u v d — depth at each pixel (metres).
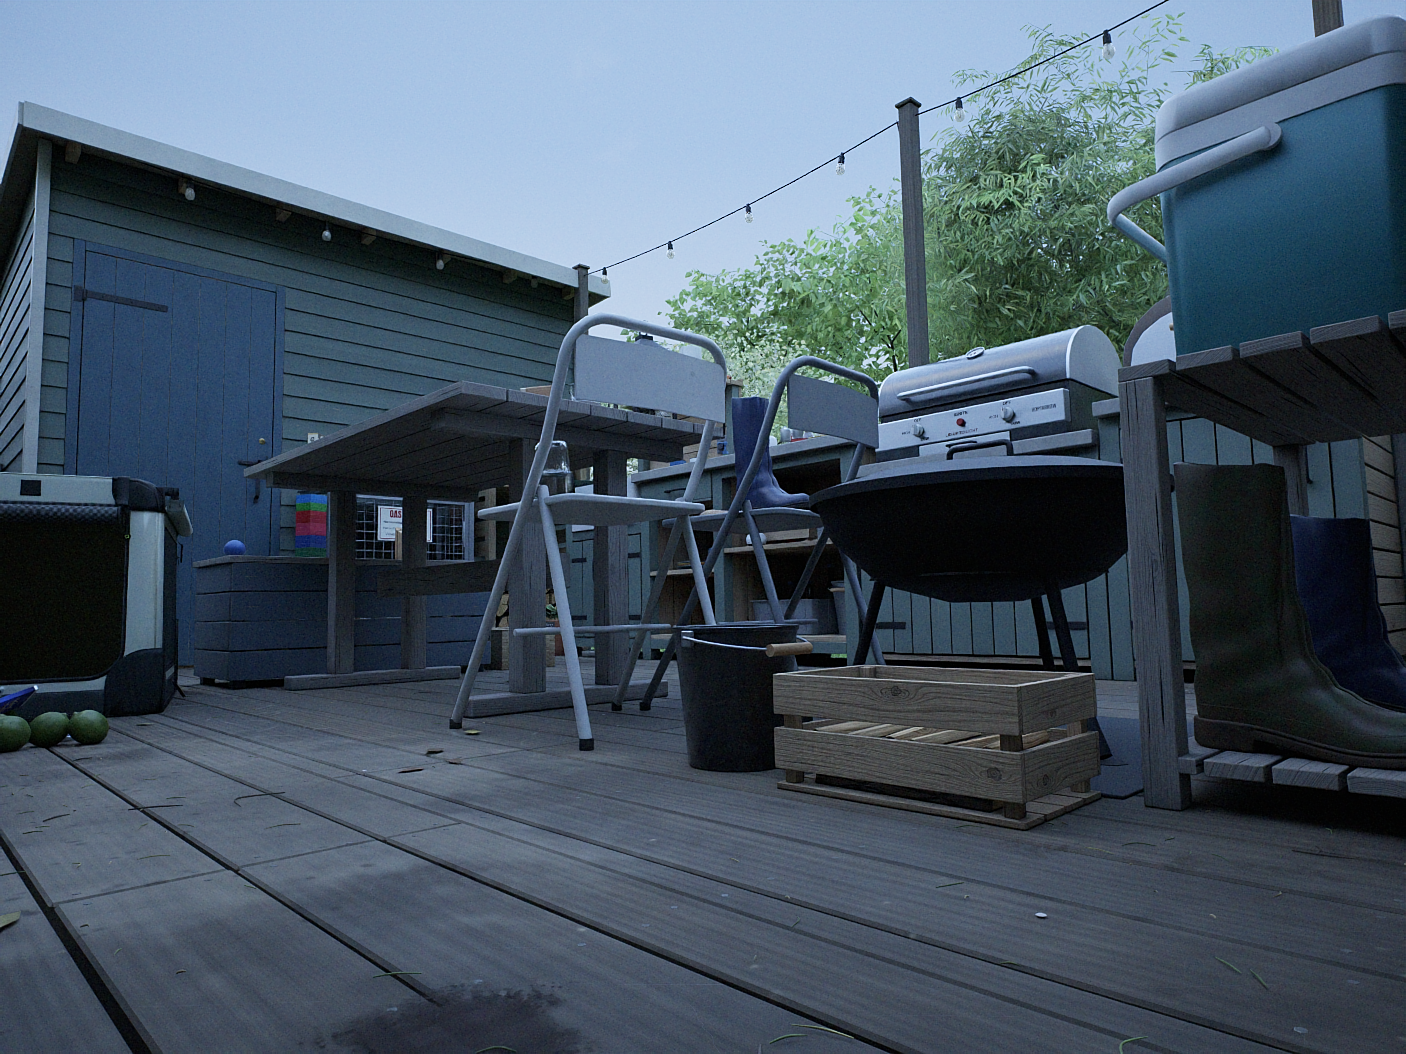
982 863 0.805
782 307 30.268
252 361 4.593
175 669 2.852
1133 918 0.663
